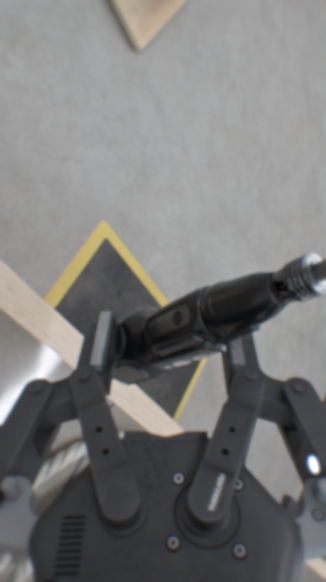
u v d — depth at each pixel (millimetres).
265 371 2454
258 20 2117
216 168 1927
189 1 1699
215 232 1957
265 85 2218
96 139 1386
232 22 1943
